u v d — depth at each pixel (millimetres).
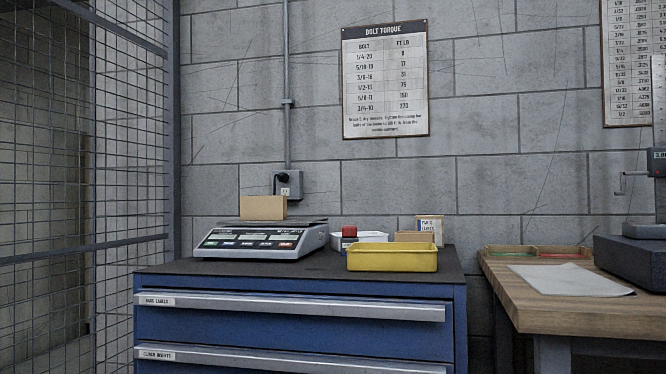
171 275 996
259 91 1653
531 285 879
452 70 1483
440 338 831
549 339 740
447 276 898
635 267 849
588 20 1385
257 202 1299
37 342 3017
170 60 1692
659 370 1317
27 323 2947
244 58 1671
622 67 1354
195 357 922
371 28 1548
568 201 1388
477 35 1466
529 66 1424
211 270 1013
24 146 2953
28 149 2981
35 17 3055
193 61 1724
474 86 1465
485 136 1453
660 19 1331
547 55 1412
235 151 1671
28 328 2954
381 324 858
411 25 1514
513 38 1438
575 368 1373
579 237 1378
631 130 1349
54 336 3151
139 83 1782
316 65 1600
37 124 3052
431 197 1491
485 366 1437
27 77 2985
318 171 1590
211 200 1692
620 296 782
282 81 1631
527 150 1420
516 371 1414
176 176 1695
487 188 1448
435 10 1501
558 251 1293
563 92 1398
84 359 2909
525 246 1316
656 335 667
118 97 1805
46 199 3110
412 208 1505
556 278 946
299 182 1550
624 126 1349
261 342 918
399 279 875
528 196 1417
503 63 1444
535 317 709
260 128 1649
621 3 1358
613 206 1357
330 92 1585
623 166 1353
